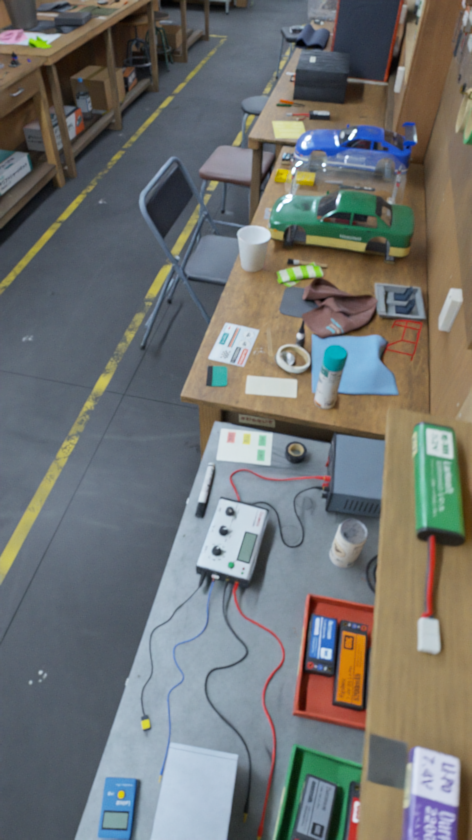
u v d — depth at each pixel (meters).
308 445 1.177
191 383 1.279
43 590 1.709
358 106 2.507
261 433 1.195
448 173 1.561
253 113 3.288
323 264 1.597
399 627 0.439
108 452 2.075
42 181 3.253
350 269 1.605
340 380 1.173
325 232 1.566
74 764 1.396
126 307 2.663
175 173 2.094
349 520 0.942
